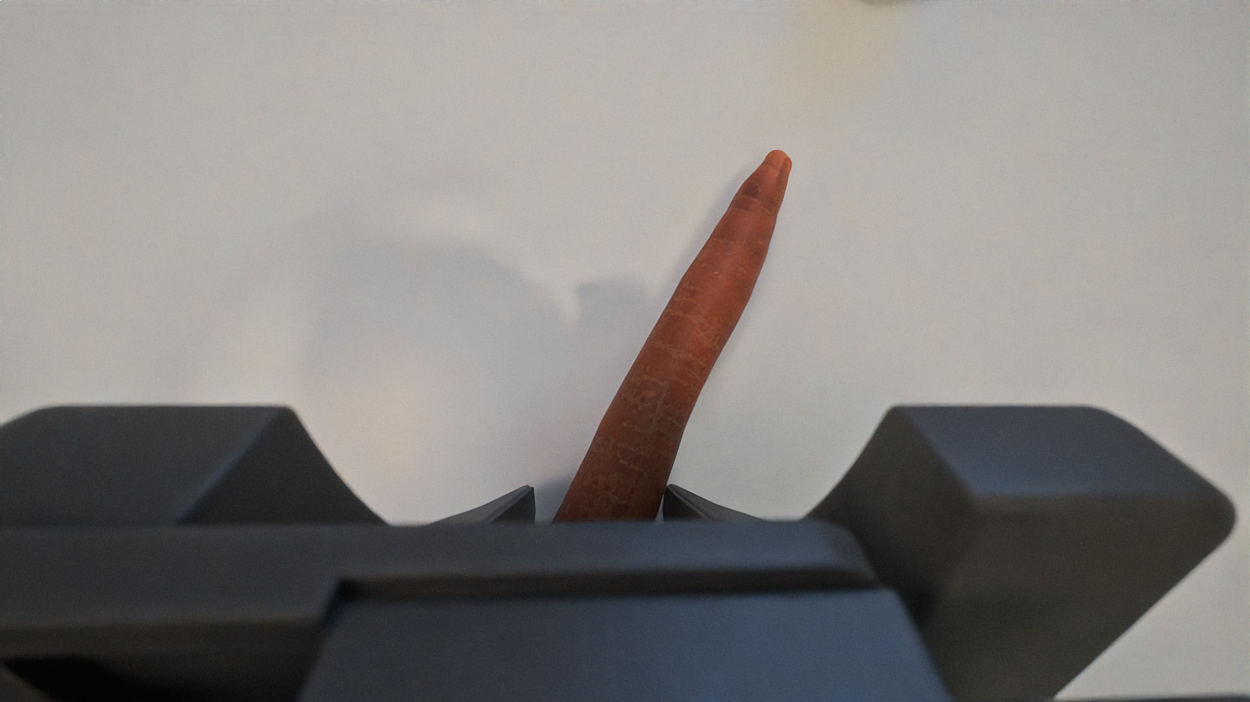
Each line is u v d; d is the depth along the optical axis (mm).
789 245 166
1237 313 173
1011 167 175
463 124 165
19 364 147
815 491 156
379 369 153
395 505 148
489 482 150
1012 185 174
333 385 151
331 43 166
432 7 170
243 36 164
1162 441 165
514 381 155
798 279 165
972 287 168
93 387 147
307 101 163
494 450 152
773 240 166
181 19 164
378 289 156
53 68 159
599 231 163
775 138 171
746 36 176
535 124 166
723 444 156
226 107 161
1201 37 187
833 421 159
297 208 158
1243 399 169
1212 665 156
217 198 157
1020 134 177
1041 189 175
